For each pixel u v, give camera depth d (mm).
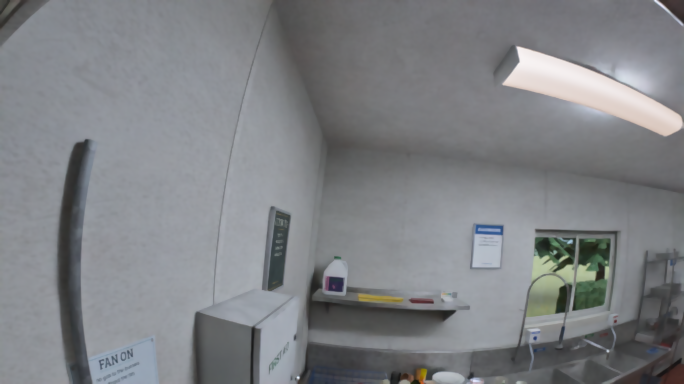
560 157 1723
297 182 1354
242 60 642
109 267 285
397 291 1949
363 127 1742
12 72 111
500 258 1938
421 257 1996
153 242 389
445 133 1673
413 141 1881
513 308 1865
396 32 862
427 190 2085
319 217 2093
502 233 1972
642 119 814
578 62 754
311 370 1825
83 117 230
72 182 223
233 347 496
